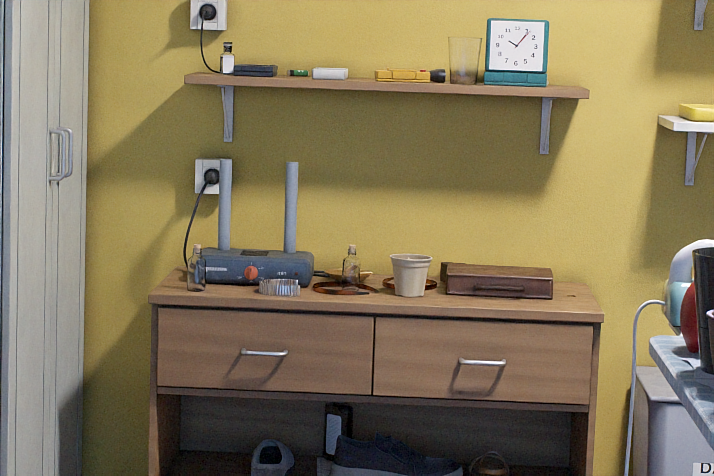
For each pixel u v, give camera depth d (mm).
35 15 3530
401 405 4179
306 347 3752
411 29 4087
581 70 4083
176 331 3759
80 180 4066
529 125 4104
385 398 3780
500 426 4175
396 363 3749
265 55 4108
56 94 3762
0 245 3397
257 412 4195
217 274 3897
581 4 4064
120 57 4123
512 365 3739
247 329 3753
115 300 4196
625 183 4111
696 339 2625
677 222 4118
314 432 4195
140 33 4114
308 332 3748
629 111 4090
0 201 3386
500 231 4137
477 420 4176
